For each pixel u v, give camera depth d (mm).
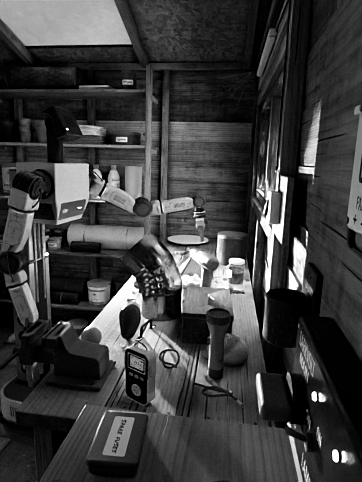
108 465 492
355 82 361
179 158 2622
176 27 2113
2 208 2893
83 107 2642
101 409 633
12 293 1530
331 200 422
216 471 513
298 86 932
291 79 931
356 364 298
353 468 214
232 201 2631
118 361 1006
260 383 373
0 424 1929
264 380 376
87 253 2528
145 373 807
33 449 1770
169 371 967
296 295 494
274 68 1243
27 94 2448
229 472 512
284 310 454
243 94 2477
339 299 372
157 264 1236
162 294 1247
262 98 1770
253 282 1635
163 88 2493
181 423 606
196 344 1114
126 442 530
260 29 2080
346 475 225
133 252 1232
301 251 863
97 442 528
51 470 505
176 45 2287
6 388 1818
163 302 1253
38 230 1768
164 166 2597
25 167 1548
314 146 801
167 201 1975
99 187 1867
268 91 1593
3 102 2715
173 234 2740
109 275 2874
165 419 614
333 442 254
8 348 2698
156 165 2650
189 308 1130
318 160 495
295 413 341
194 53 2361
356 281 327
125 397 855
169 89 2505
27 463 1687
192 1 1895
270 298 466
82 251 2546
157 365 993
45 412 795
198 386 906
